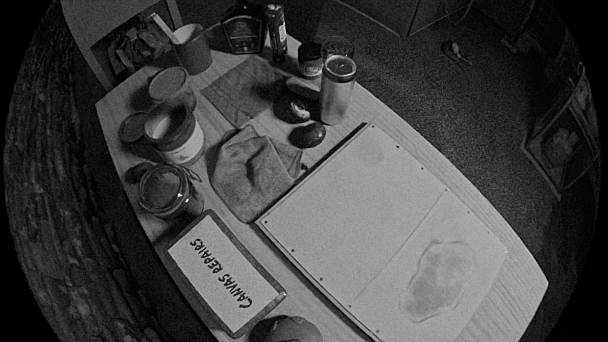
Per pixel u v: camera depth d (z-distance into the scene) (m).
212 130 0.588
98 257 0.950
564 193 1.320
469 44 2.026
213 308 0.365
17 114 0.630
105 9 0.747
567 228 1.181
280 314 0.418
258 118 0.603
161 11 2.228
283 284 0.443
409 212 0.484
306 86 0.608
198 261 0.400
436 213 0.482
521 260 0.442
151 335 0.850
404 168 0.527
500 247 0.443
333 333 0.402
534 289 0.400
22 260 0.344
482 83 1.775
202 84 0.655
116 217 1.240
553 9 1.129
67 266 0.681
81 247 0.850
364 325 0.391
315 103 0.625
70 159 1.183
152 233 0.476
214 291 0.378
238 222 0.494
